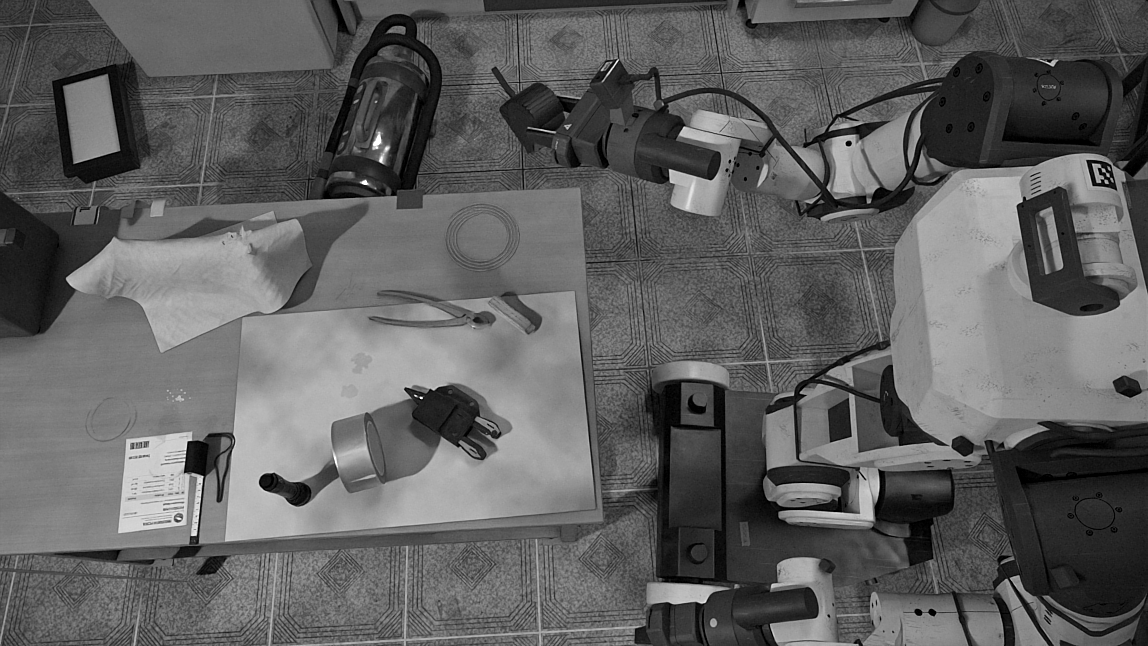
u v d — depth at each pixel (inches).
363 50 88.28
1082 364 25.39
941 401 28.08
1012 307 26.55
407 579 74.20
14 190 90.77
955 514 76.18
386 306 50.76
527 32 99.21
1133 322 25.57
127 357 49.67
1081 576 23.73
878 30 99.00
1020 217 23.87
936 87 35.44
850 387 45.32
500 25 99.66
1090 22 99.29
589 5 99.85
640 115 36.78
